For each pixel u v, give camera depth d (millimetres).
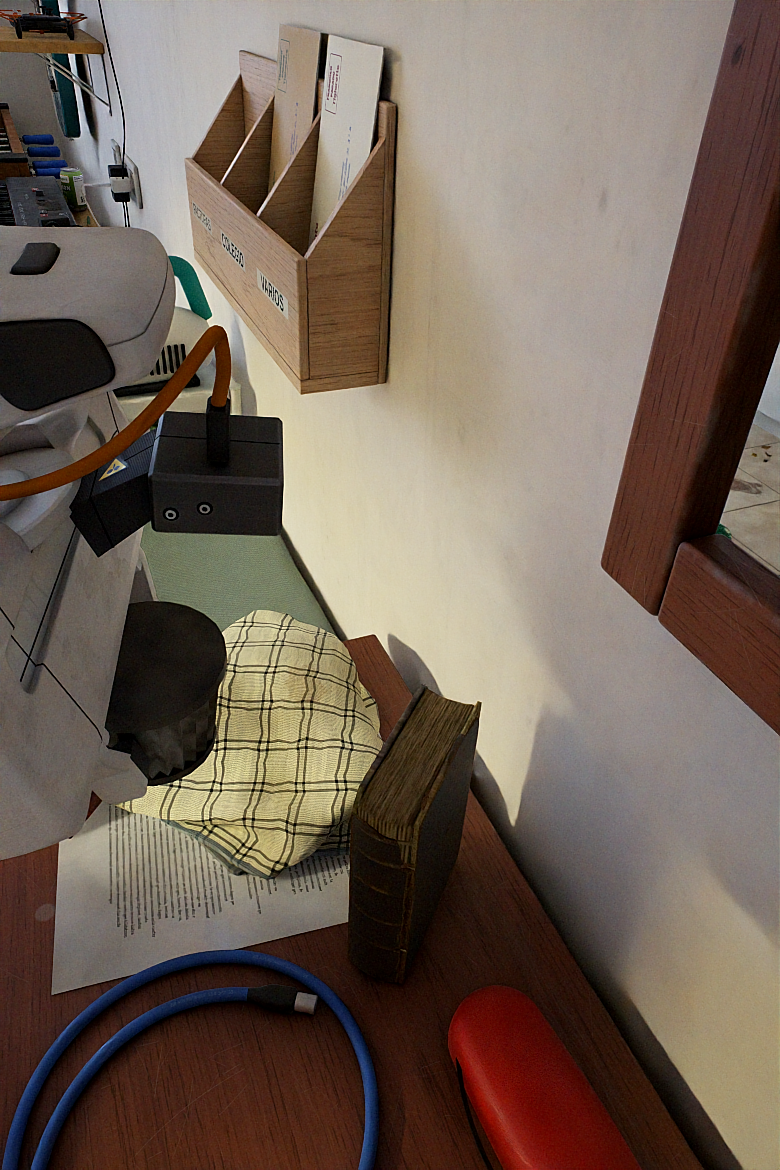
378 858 446
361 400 751
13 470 285
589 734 498
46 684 249
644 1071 520
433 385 603
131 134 1699
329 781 589
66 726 253
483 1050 454
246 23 842
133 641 338
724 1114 450
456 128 501
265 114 774
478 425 550
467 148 494
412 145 559
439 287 563
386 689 735
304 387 657
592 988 525
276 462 269
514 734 595
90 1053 483
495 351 510
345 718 628
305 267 603
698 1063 463
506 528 543
